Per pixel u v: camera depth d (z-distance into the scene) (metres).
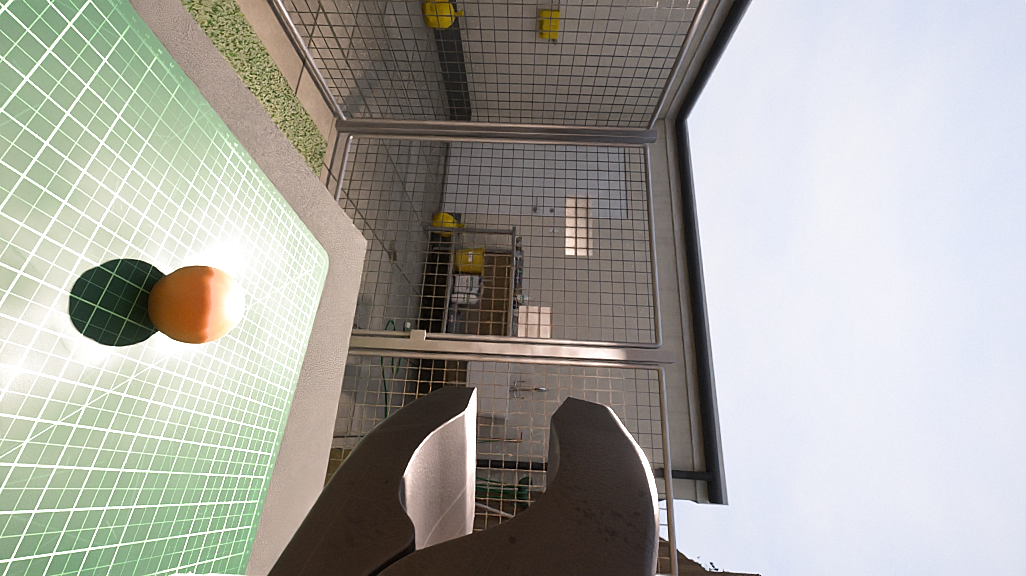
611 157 4.781
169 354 0.358
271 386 0.507
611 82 4.470
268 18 1.505
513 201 4.610
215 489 0.420
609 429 0.130
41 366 0.262
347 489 0.095
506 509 3.202
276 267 0.507
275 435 0.520
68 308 0.276
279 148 0.508
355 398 2.474
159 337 0.347
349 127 2.050
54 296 0.268
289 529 0.569
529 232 4.470
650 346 1.690
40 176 0.257
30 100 0.250
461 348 1.683
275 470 0.529
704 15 3.716
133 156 0.317
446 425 0.126
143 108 0.324
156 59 0.333
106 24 0.293
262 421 0.492
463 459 0.139
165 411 0.356
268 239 0.489
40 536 0.266
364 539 0.083
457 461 0.136
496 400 3.330
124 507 0.322
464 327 4.138
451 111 5.000
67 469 0.280
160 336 0.348
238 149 0.432
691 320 4.111
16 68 0.243
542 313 1.753
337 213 0.672
